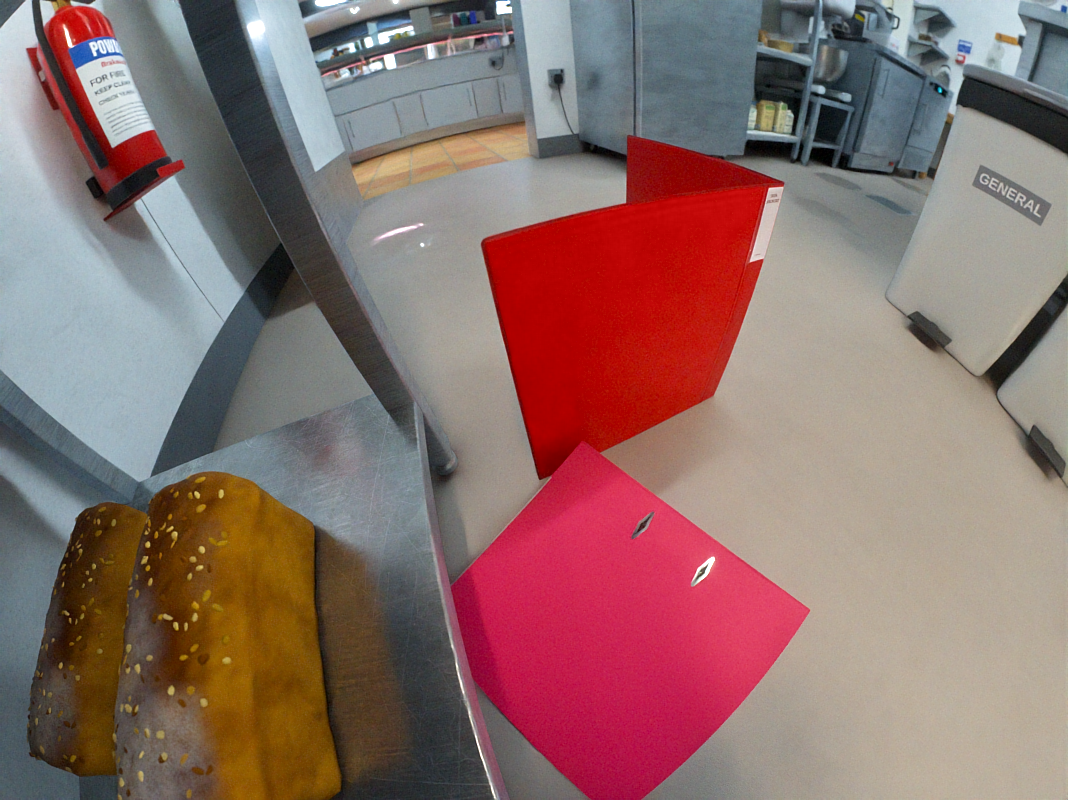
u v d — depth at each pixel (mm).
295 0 733
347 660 195
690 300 332
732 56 983
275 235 1030
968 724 130
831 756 182
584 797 211
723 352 440
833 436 445
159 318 465
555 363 313
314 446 335
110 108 203
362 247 1135
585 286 265
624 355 349
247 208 846
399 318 769
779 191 271
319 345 745
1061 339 237
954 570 263
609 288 277
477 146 2359
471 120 3137
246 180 841
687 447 473
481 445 514
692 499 421
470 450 509
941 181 396
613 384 377
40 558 143
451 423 547
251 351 786
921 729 158
